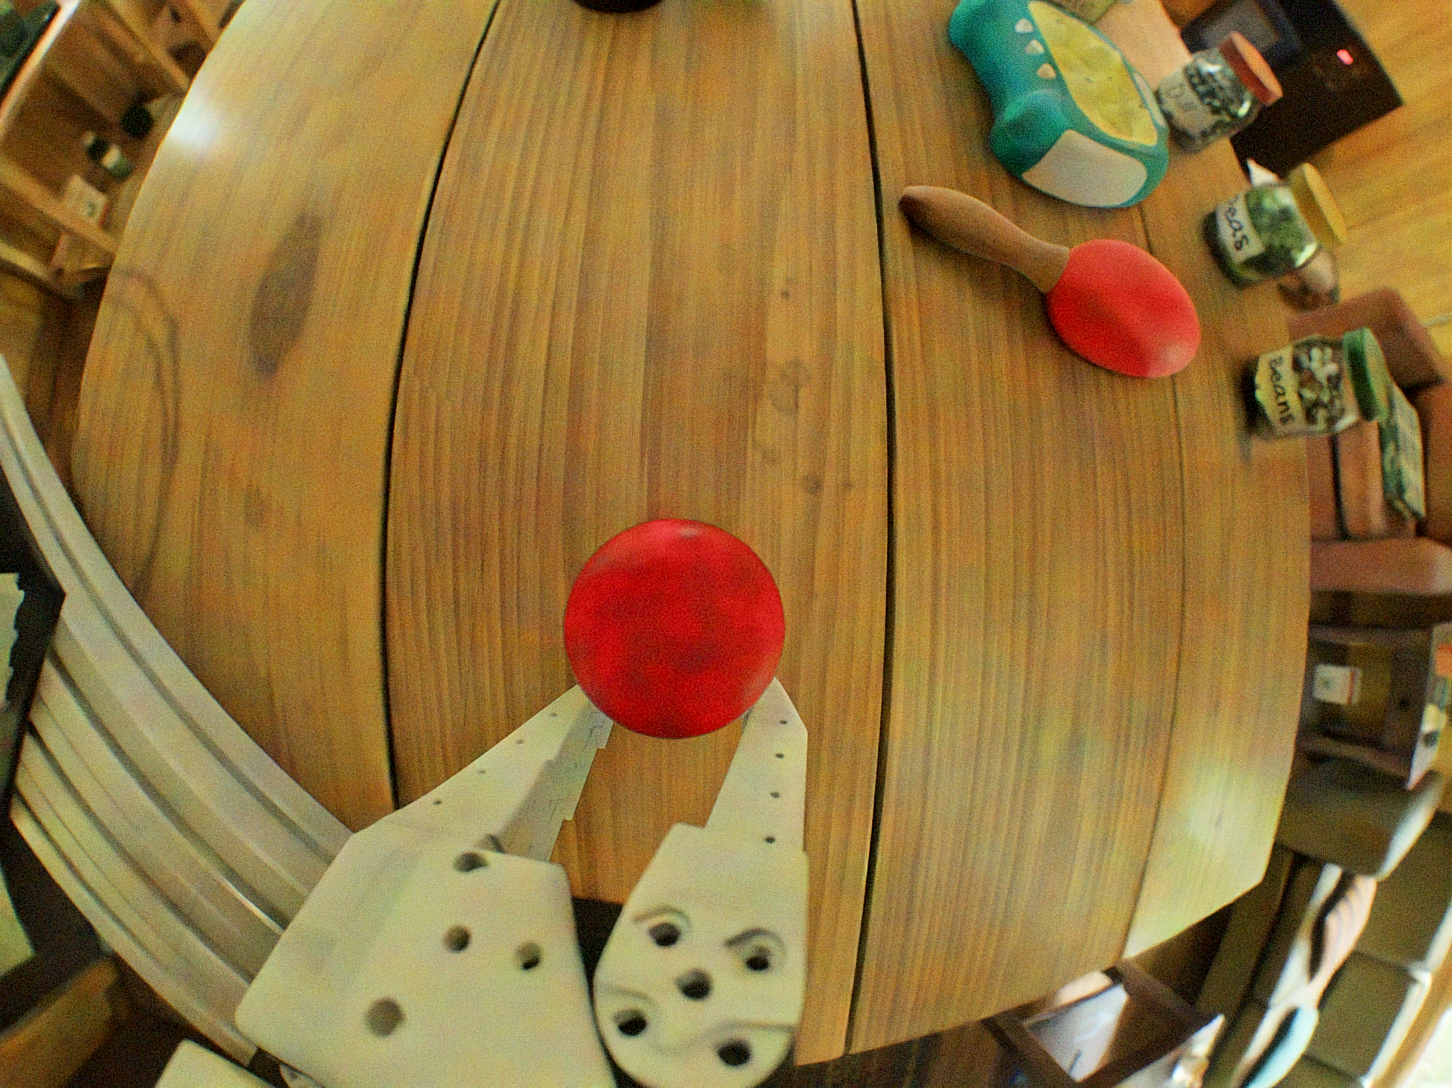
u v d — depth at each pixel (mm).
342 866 55
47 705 94
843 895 190
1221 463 229
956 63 196
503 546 166
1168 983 1245
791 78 180
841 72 184
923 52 193
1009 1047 889
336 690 155
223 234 137
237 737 140
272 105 136
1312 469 993
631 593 87
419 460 159
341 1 136
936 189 173
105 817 99
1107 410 210
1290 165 1105
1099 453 209
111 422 130
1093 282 162
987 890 203
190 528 141
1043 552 203
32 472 107
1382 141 737
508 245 162
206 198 133
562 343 167
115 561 133
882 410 189
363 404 155
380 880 53
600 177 167
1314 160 1084
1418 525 879
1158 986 929
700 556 89
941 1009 202
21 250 407
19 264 400
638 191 170
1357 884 787
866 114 192
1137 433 215
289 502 150
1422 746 691
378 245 153
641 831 175
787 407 182
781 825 75
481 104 156
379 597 159
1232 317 235
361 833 61
